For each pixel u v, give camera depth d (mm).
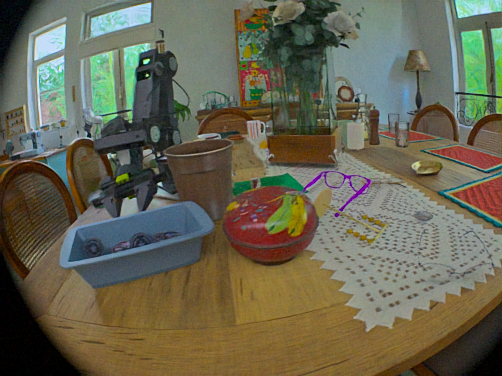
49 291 262
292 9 711
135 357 197
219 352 224
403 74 3342
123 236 413
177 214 475
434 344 193
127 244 386
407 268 333
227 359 215
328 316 274
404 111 3476
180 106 2309
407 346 200
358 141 1085
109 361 179
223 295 324
